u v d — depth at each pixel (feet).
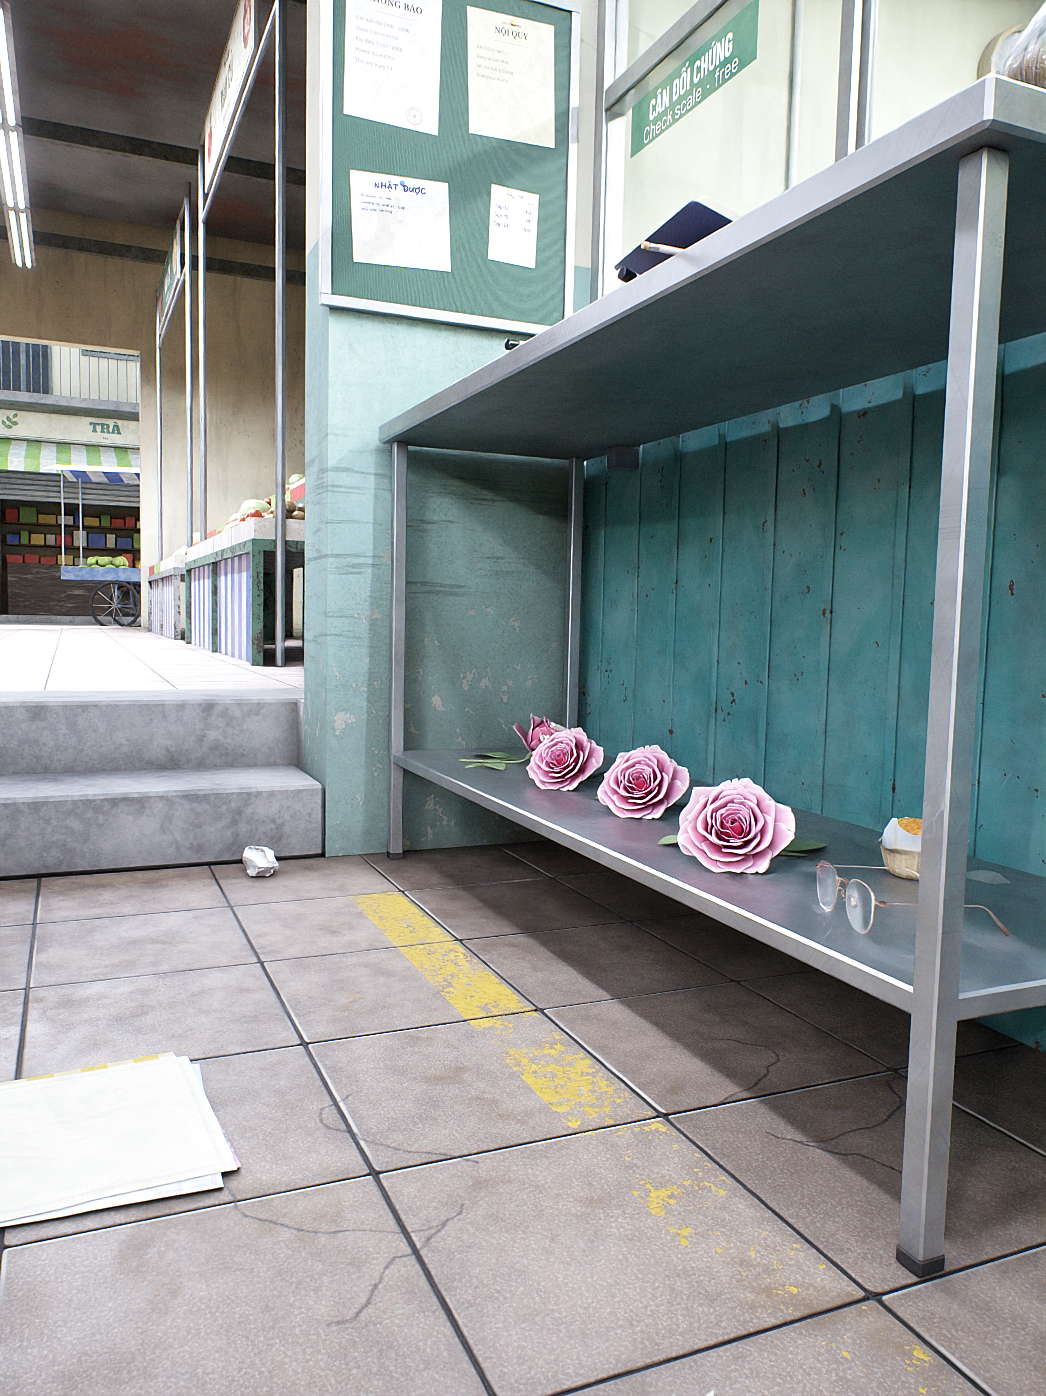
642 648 6.749
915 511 4.558
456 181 6.840
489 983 4.619
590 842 4.252
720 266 3.230
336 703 6.873
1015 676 4.088
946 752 2.501
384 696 7.000
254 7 12.702
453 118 6.795
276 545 12.067
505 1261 2.641
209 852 6.635
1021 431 4.046
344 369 6.701
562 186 7.140
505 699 7.358
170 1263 2.600
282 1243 2.693
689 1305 2.487
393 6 6.576
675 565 6.345
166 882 6.205
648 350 4.263
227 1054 3.833
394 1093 3.550
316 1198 2.902
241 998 4.382
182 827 6.554
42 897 5.829
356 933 5.303
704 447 6.059
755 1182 3.038
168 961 4.822
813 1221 2.847
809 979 4.773
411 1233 2.751
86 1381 2.199
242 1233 2.732
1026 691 4.042
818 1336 2.387
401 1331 2.373
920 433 4.525
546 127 7.054
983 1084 3.720
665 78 6.427
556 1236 2.752
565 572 7.458
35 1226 2.746
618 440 6.446
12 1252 2.631
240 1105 3.440
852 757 4.948
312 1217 2.811
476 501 7.140
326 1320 2.404
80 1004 4.277
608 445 6.642
